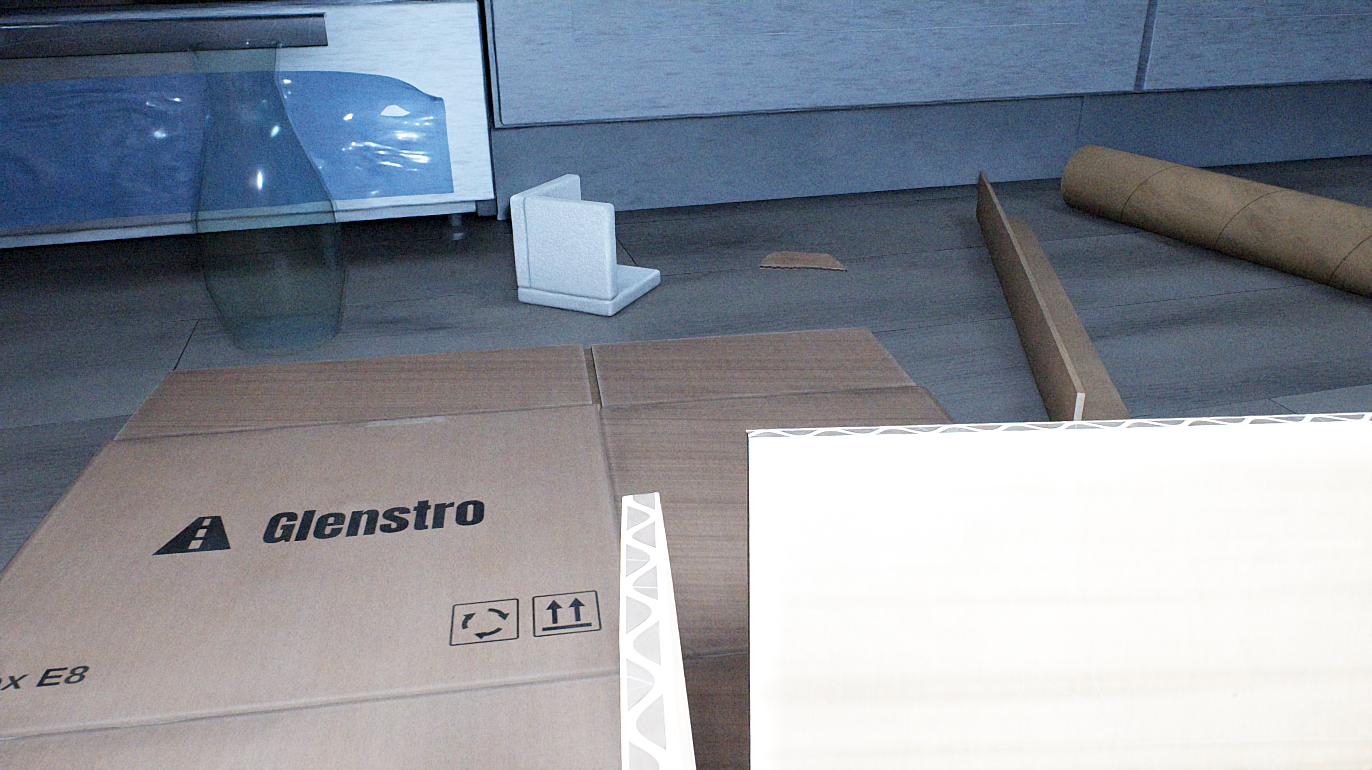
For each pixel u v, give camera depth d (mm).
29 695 403
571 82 951
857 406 641
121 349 764
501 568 482
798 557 125
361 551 497
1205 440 123
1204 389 678
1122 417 631
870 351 722
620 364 704
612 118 974
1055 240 997
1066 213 1088
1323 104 1291
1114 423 125
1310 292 851
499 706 396
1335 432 124
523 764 369
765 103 1006
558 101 954
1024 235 999
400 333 787
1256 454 124
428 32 871
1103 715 131
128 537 509
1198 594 128
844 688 129
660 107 981
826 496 123
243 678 412
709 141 1107
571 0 922
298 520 523
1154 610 128
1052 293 842
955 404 661
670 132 1092
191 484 557
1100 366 704
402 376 689
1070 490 124
